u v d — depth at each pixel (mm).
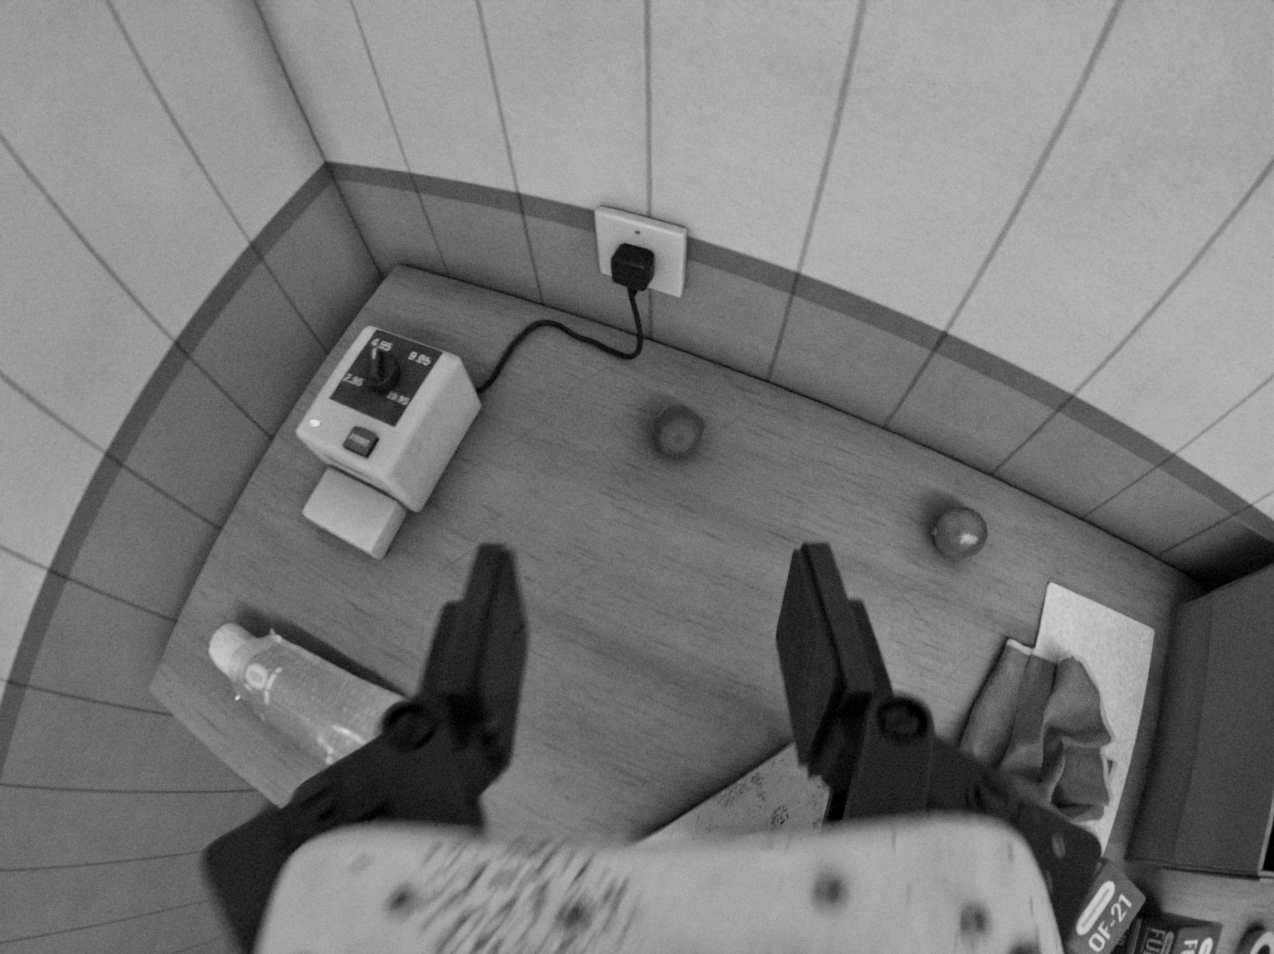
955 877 55
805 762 110
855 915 53
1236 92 162
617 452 616
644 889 58
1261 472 357
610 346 666
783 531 580
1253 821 267
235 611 558
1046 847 73
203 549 630
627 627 550
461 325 685
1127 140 237
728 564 570
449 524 592
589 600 560
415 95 455
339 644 546
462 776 89
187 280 478
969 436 566
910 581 556
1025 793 428
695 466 609
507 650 119
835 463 606
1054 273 354
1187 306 299
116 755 523
